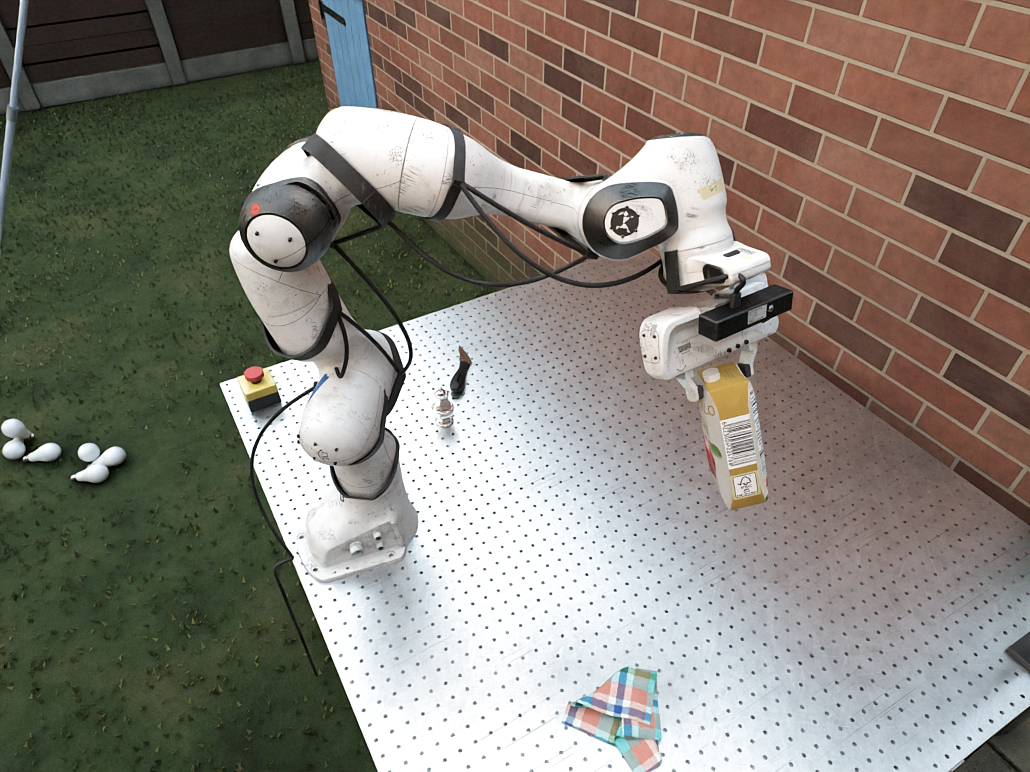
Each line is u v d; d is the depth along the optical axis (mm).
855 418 1535
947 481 1405
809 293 1755
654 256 2018
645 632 1172
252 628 2097
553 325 1785
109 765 1826
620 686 1091
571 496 1382
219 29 5304
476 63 2765
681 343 869
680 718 1070
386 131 792
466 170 815
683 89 1875
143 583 2213
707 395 894
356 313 3241
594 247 844
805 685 1106
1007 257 1329
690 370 891
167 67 5265
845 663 1132
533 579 1246
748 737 1050
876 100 1436
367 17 3536
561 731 1057
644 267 1977
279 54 5604
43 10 4732
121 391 2863
